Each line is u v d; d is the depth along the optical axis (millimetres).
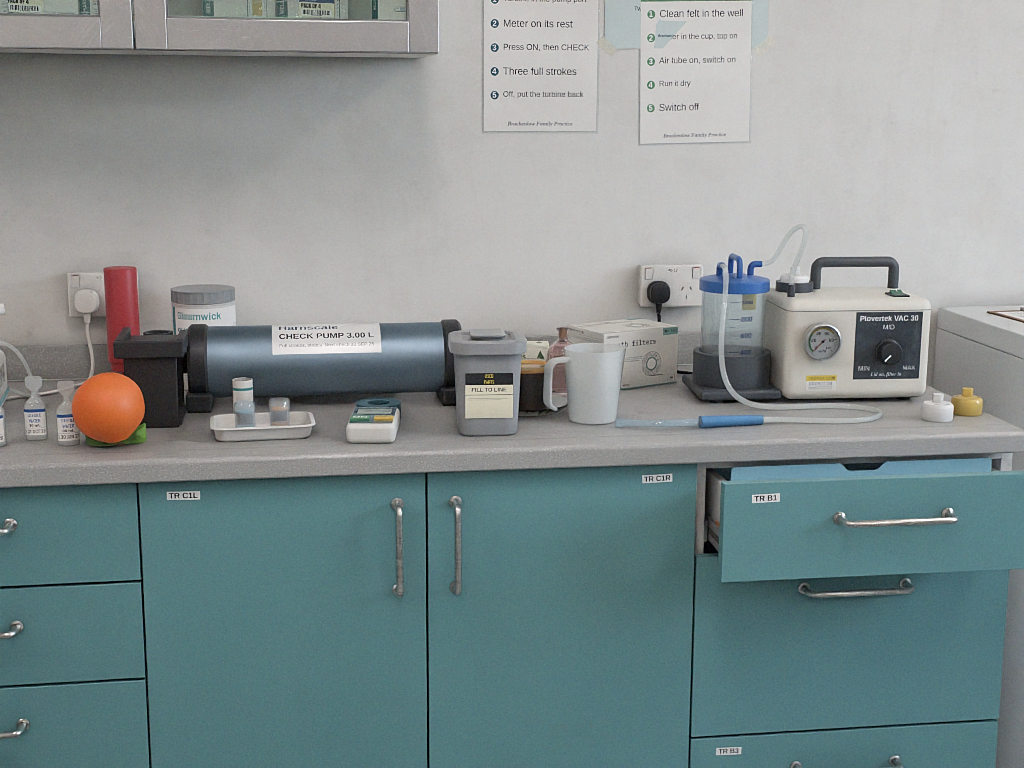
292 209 2534
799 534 2038
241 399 2191
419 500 2073
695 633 2180
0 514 1986
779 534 2033
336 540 2066
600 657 2165
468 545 2098
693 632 2184
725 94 2608
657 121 2599
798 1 2597
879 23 2627
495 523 2097
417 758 2152
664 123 2602
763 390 2356
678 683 2193
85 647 2042
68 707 2056
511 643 2139
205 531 2035
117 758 2082
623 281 2651
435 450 2045
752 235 2671
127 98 2456
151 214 2500
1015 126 2706
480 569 2108
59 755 2068
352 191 2544
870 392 2361
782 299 2365
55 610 2025
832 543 2048
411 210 2566
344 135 2522
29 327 2507
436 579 2101
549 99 2562
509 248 2607
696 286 2639
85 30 2123
